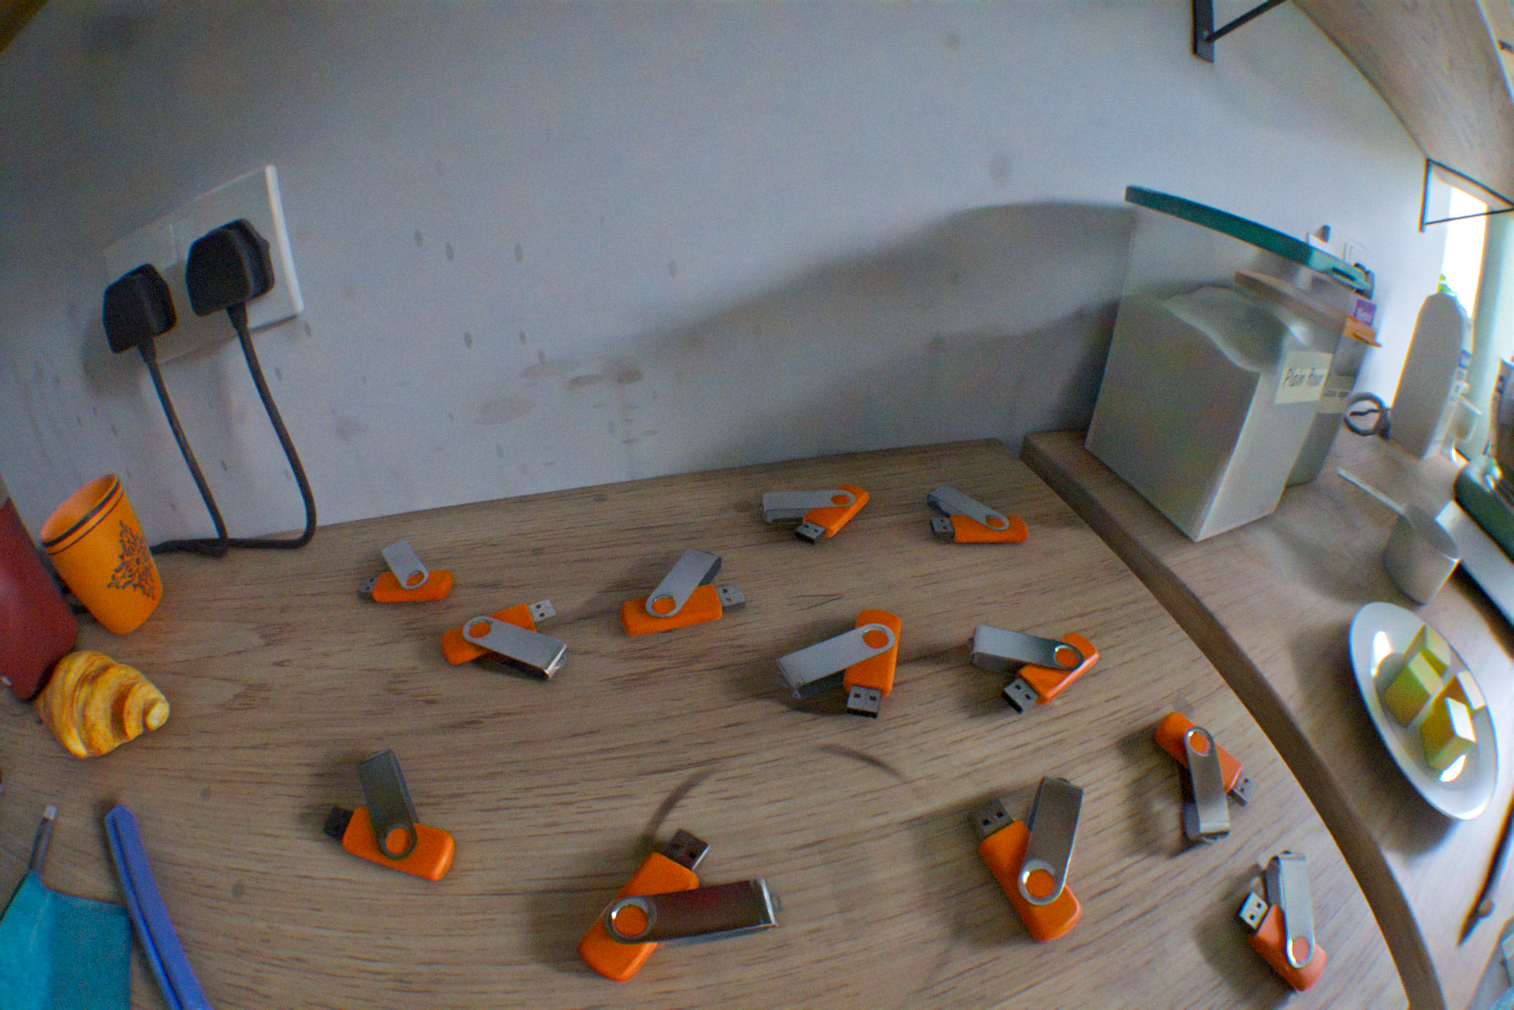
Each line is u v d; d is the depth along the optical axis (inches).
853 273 11.97
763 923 5.44
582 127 9.22
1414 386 14.25
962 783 7.14
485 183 9.42
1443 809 3.30
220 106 6.57
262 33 6.01
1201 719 7.26
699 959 5.38
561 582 10.83
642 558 11.37
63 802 4.82
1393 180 11.19
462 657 8.95
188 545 11.37
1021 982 4.69
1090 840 6.07
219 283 7.79
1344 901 3.67
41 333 7.01
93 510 7.53
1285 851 4.73
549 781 7.39
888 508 12.51
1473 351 20.58
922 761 7.50
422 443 12.22
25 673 6.06
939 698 8.39
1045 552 11.07
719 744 7.94
